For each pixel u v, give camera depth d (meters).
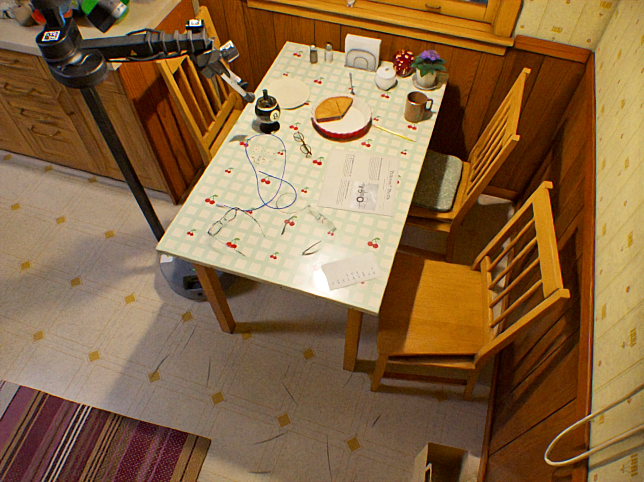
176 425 1.963
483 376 2.086
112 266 2.385
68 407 1.992
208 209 1.637
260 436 1.941
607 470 0.929
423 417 1.987
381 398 2.028
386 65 1.936
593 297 1.241
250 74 2.511
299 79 2.031
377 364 1.769
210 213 1.627
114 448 1.904
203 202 1.654
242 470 1.870
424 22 1.971
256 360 2.117
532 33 1.884
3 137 2.600
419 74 1.953
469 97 2.212
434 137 2.463
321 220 1.615
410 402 2.020
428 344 1.687
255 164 1.756
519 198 2.561
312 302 2.279
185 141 2.519
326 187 1.694
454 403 2.020
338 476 1.861
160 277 2.352
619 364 1.008
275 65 2.083
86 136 2.336
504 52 1.974
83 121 2.244
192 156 2.631
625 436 0.859
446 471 1.873
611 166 1.367
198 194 1.673
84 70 1.253
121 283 2.331
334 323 2.219
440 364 1.688
